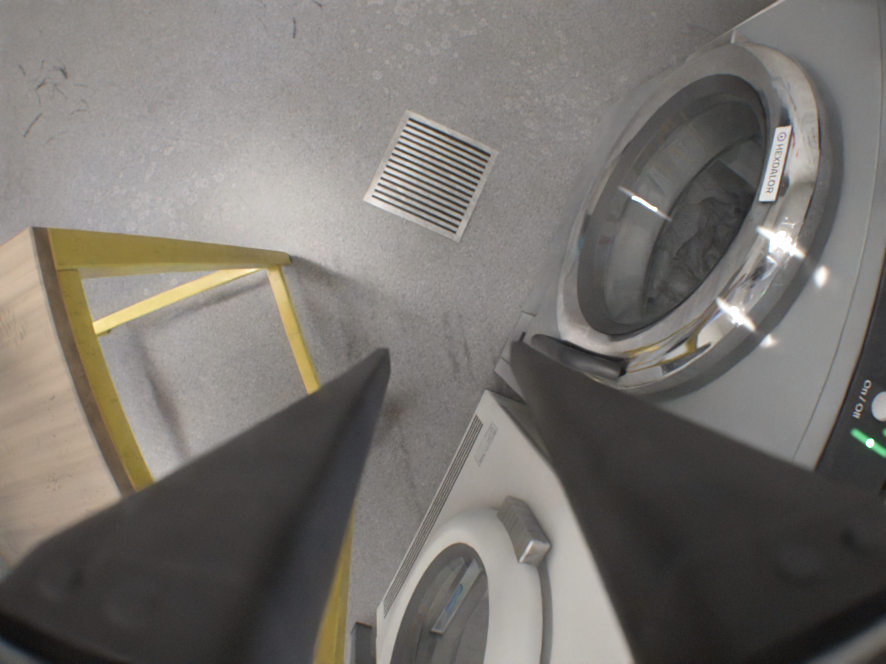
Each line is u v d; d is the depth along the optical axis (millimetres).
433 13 813
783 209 268
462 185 873
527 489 575
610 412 69
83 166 761
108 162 770
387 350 132
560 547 446
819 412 226
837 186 261
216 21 755
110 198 783
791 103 271
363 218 861
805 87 269
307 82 806
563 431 74
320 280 868
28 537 183
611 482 51
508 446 692
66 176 757
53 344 173
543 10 836
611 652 300
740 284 295
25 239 163
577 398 78
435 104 844
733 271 300
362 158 844
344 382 97
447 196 871
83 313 202
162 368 850
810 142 257
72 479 183
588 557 395
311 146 828
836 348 229
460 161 865
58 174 753
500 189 885
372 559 967
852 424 195
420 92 837
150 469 875
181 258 353
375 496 945
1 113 693
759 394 285
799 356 258
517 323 899
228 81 783
